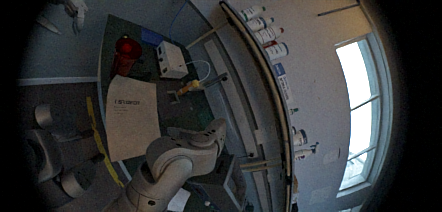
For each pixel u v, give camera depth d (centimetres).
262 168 68.2
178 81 56.2
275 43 44.2
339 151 36.9
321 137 47.2
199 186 30.9
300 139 40.6
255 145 75.4
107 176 38.2
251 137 72.7
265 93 66.2
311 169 51.7
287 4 38.9
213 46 71.9
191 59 82.2
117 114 21.6
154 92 37.1
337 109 38.1
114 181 41.0
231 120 81.2
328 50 34.4
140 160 23.4
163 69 42.9
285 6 40.4
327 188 39.8
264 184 75.7
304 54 45.9
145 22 38.0
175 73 48.0
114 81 20.3
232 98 74.4
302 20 38.2
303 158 39.1
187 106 55.2
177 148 8.9
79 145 28.3
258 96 68.9
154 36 45.5
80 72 31.4
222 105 82.4
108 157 46.3
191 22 56.0
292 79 54.9
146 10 30.5
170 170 7.3
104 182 33.6
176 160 8.1
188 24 57.1
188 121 53.3
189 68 73.8
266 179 74.2
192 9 43.7
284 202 59.5
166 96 43.4
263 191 73.7
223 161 39.2
